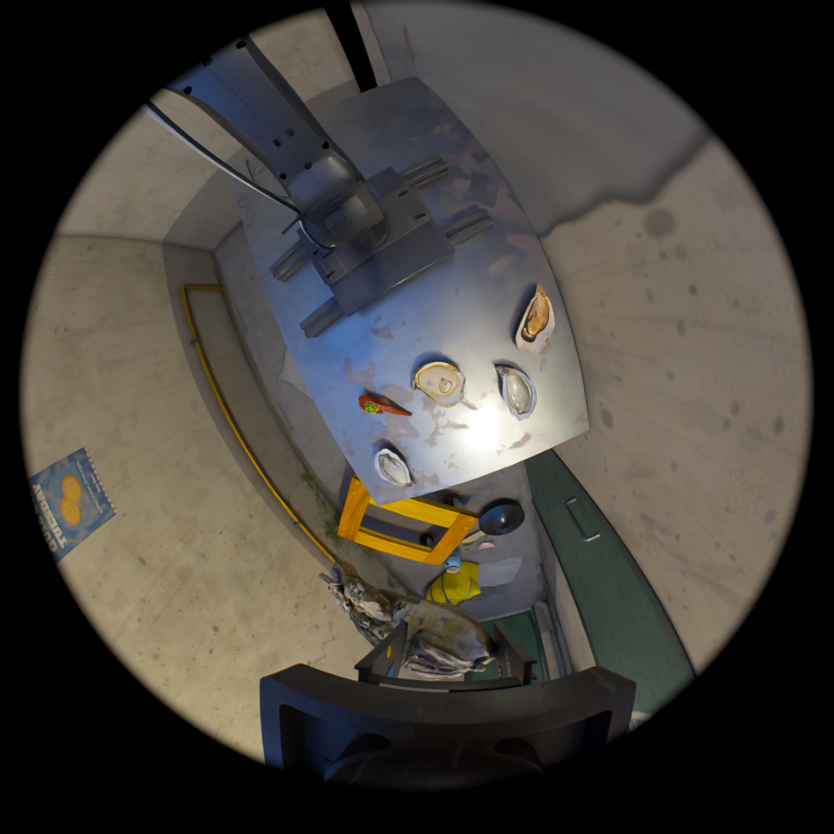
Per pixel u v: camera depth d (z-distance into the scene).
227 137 0.373
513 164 0.216
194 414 0.838
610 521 0.342
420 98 0.202
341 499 1.638
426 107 0.212
